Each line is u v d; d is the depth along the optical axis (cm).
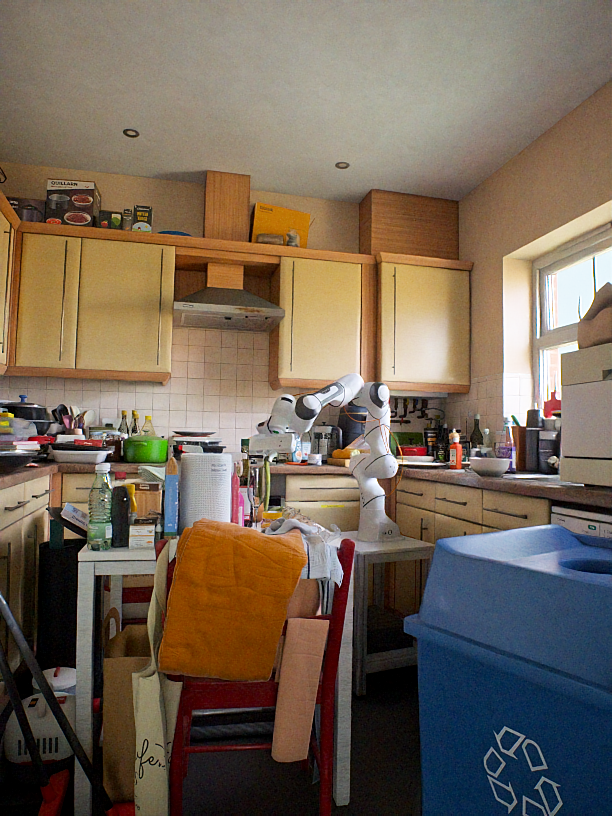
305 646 134.5
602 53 221.5
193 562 124.3
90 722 143.4
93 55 229.7
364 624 225.8
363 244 365.0
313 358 329.0
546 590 87.2
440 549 106.0
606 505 153.1
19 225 291.3
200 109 269.3
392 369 332.4
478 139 291.5
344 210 373.0
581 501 162.6
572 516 173.6
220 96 258.7
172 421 337.6
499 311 318.8
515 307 317.0
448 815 99.2
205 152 311.0
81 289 299.2
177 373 339.8
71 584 222.7
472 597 98.0
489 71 236.2
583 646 80.6
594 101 247.6
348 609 159.7
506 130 281.9
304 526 142.4
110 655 170.7
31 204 301.5
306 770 174.0
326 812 134.2
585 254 282.0
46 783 139.9
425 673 104.6
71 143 301.4
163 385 333.1
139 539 152.4
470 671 96.3
